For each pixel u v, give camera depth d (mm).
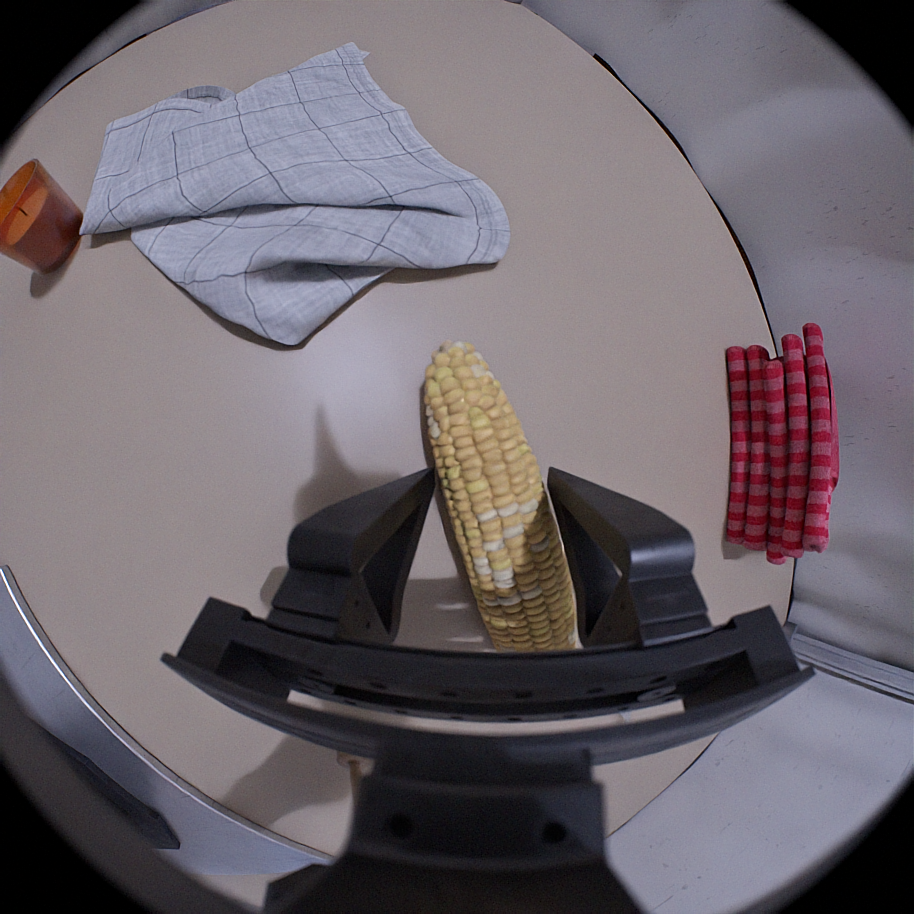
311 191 111
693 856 154
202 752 108
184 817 79
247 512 128
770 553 215
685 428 220
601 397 188
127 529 103
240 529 127
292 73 93
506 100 160
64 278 71
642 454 202
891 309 115
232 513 125
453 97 146
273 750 127
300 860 111
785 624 430
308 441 136
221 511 123
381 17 110
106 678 86
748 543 224
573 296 180
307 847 124
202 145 85
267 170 99
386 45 121
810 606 393
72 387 85
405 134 137
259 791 119
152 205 78
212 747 111
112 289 90
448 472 126
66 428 85
